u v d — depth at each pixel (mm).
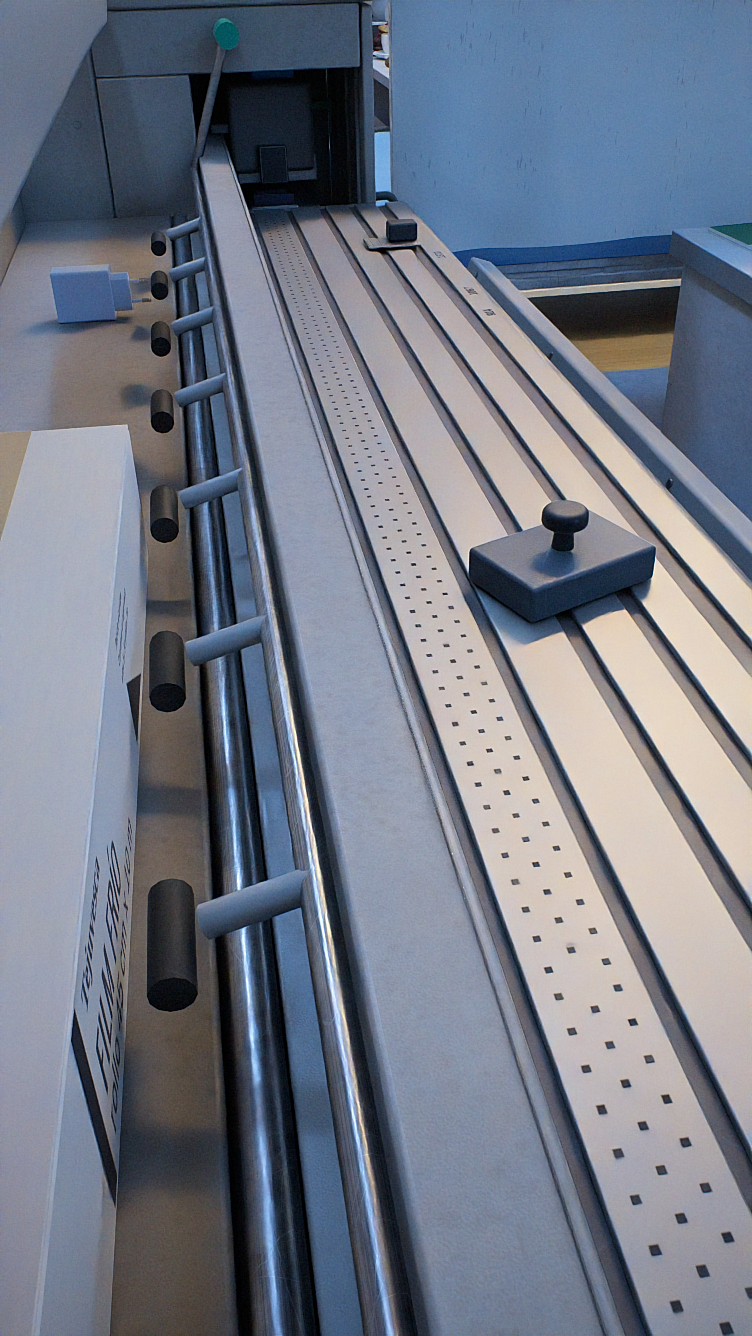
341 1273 316
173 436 834
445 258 1250
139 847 462
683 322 1728
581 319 4313
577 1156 348
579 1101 359
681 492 924
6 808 356
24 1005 290
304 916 351
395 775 385
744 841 457
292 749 416
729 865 446
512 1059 288
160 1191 337
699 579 638
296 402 687
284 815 477
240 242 1033
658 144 1739
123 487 566
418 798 374
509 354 978
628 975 401
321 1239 324
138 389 920
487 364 952
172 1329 305
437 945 321
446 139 1672
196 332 1049
